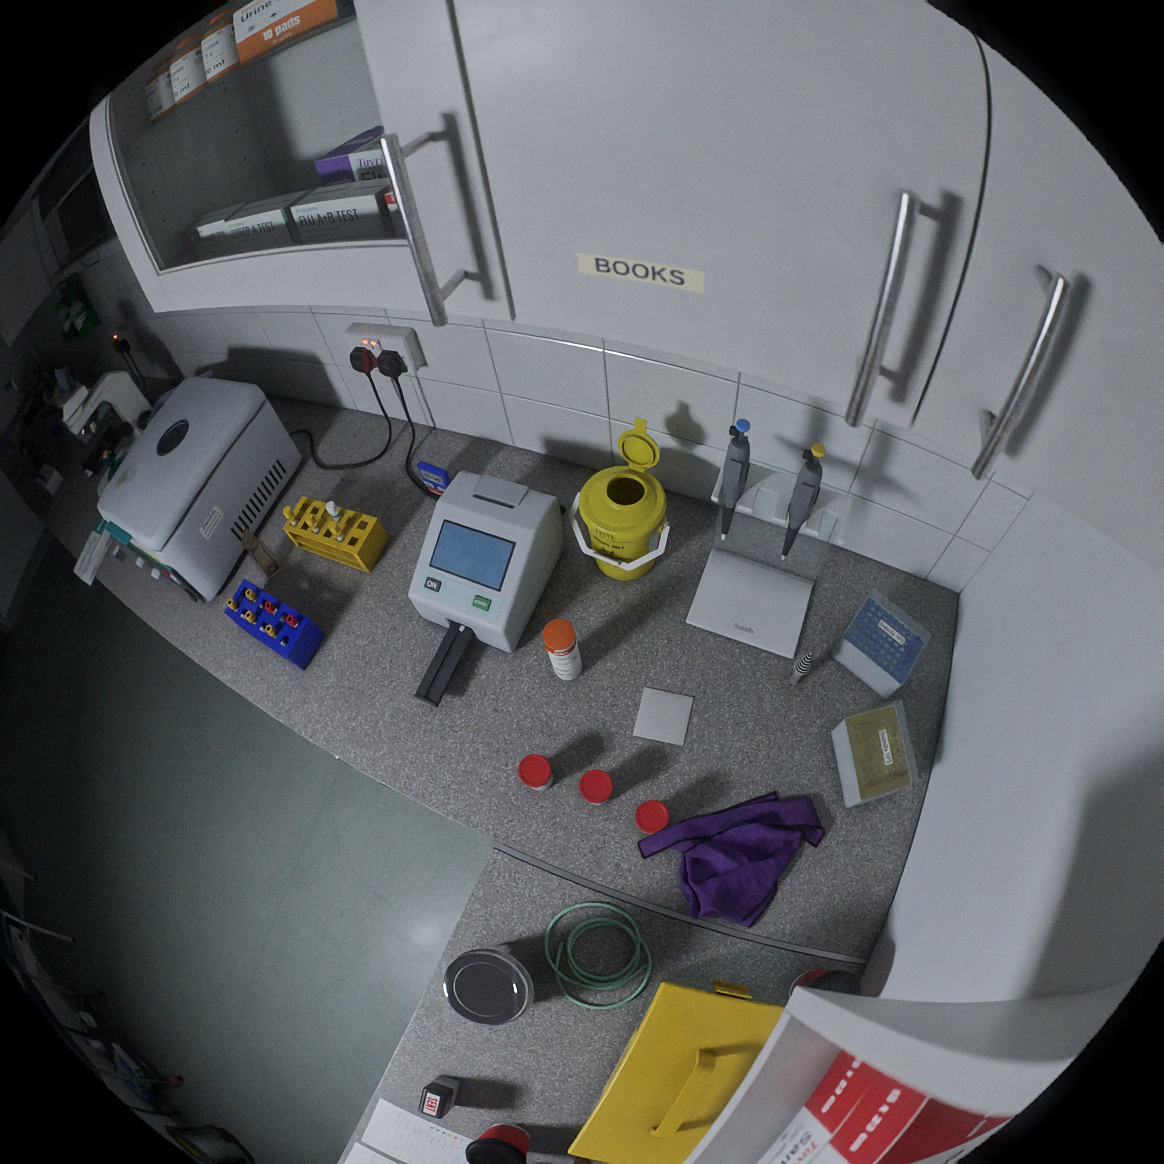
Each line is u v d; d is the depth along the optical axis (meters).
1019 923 0.349
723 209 0.283
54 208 0.720
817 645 0.914
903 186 0.209
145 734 1.906
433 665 0.923
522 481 1.108
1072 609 0.478
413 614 1.004
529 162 0.297
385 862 1.662
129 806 1.759
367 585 1.039
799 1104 0.222
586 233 0.337
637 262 0.343
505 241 0.364
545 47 0.210
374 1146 0.546
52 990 0.997
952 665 0.865
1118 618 0.362
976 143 0.152
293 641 0.928
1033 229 0.174
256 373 1.272
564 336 0.849
